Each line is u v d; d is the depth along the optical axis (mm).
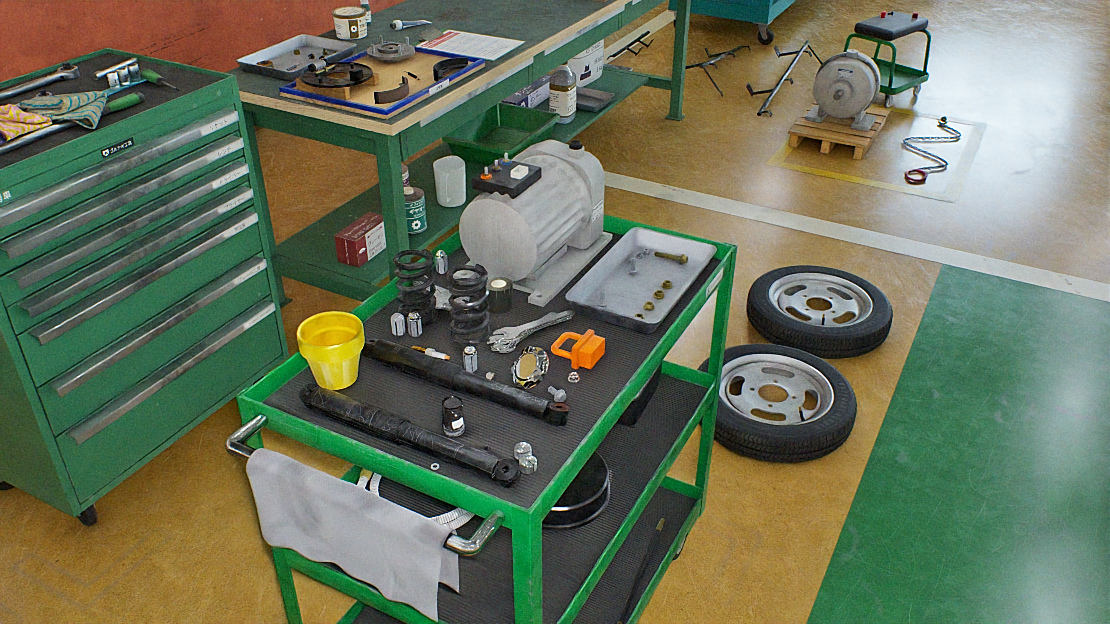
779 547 2295
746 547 2295
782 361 2809
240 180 2385
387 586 1304
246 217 2399
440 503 1723
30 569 2234
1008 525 2356
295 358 1517
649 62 5397
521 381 1483
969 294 3277
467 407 1455
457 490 1272
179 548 2290
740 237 3628
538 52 3101
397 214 2711
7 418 2106
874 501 2426
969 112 4742
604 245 1879
